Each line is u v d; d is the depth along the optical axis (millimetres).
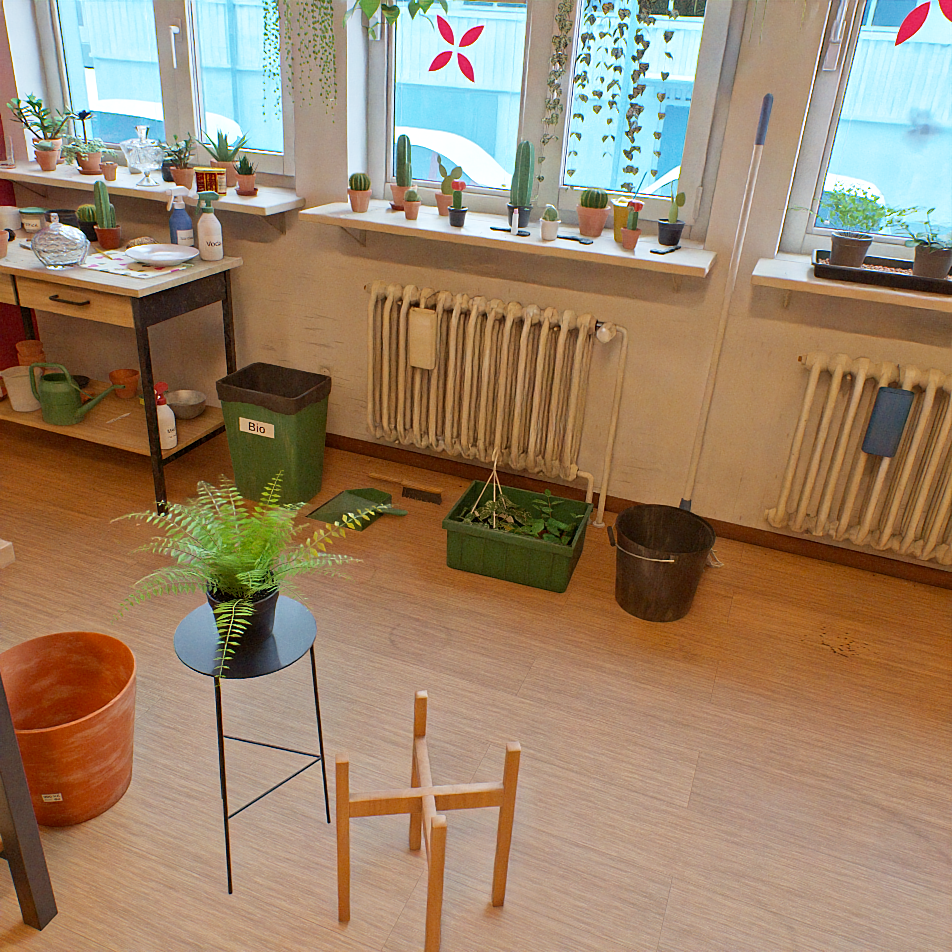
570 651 2298
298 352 3232
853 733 2078
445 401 3006
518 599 2501
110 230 2807
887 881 1702
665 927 1583
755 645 2371
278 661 1421
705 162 2585
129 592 2417
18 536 2643
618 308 2718
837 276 2277
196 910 1556
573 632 2374
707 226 2656
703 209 2640
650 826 1789
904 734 2086
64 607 2337
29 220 2956
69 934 1501
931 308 2171
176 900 1572
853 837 1795
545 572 2521
